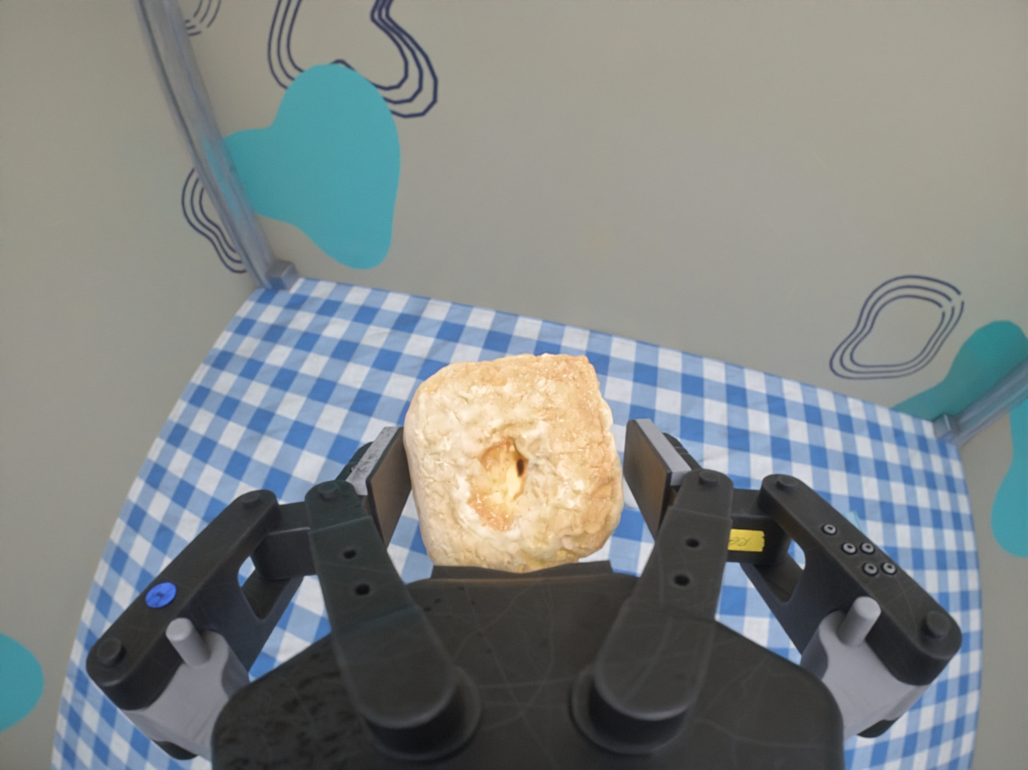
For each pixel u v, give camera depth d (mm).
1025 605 206
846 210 296
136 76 243
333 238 518
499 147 361
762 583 74
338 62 300
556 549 104
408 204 445
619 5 222
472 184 405
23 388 216
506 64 287
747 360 515
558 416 109
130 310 357
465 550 104
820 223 319
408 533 395
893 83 181
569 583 59
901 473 429
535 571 63
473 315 563
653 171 341
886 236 295
